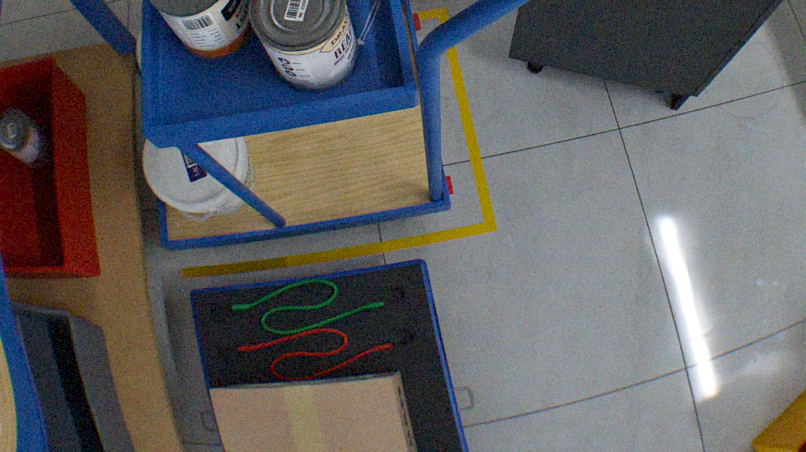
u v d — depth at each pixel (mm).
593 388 1270
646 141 1551
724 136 1557
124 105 1331
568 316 1352
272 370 1127
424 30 1684
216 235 1234
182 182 1117
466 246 1427
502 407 1250
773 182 1498
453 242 1431
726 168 1518
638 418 1230
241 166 1137
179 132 693
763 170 1514
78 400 978
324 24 668
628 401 1252
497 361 1302
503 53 1657
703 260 1410
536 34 1412
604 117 1580
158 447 962
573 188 1495
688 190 1492
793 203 1470
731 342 1310
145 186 1462
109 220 1205
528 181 1502
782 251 1413
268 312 1185
